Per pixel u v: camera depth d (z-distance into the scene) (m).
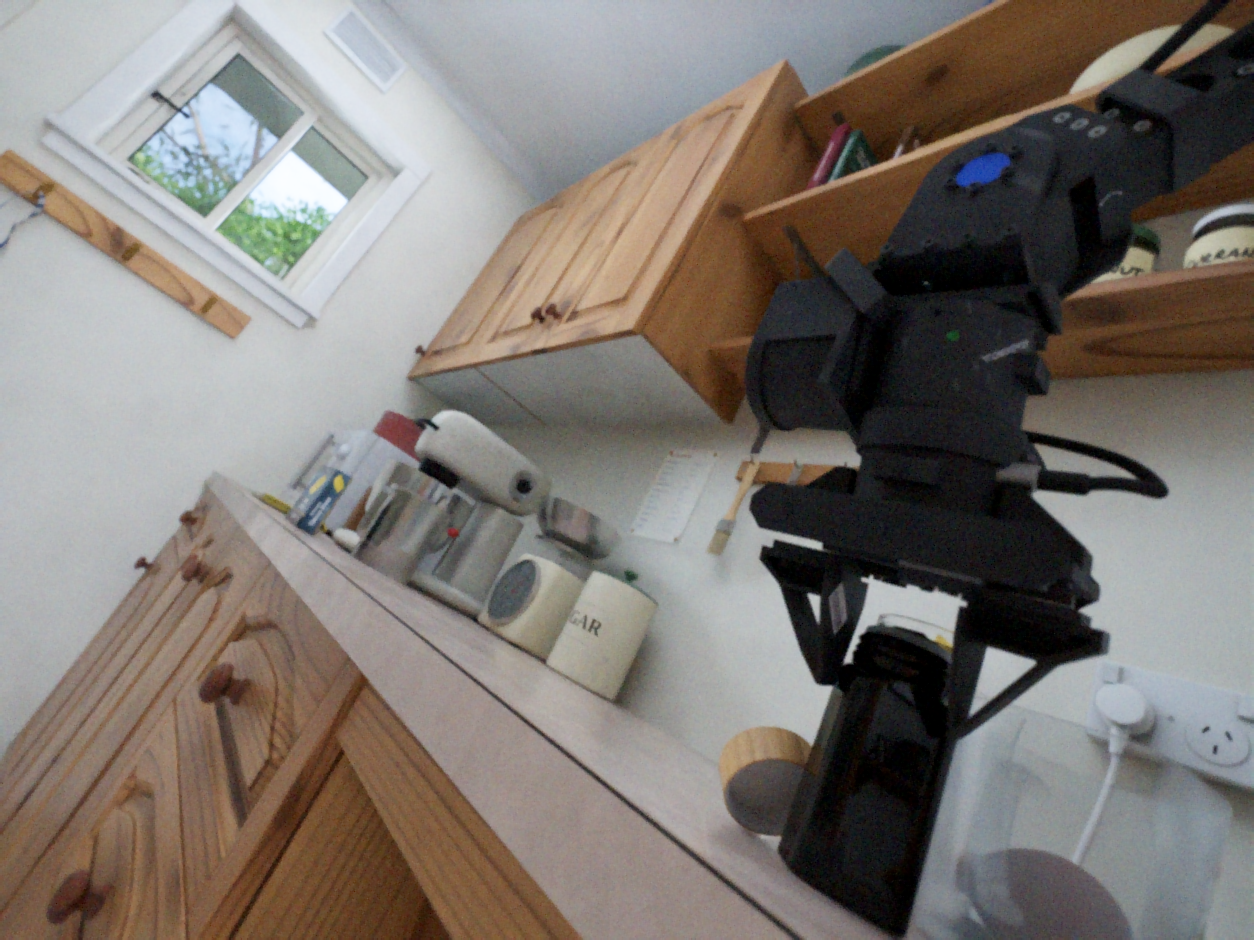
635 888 0.174
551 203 2.045
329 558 0.581
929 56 1.096
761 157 1.261
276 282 1.776
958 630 0.215
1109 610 0.627
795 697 0.803
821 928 0.158
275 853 0.385
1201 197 0.795
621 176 1.654
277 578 0.693
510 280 1.843
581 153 2.094
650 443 1.377
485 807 0.233
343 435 1.676
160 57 1.620
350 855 0.412
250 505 0.973
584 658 0.911
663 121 1.817
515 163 2.267
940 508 0.227
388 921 0.428
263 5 1.763
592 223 1.586
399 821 0.304
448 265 2.131
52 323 1.510
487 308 1.822
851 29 1.361
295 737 0.452
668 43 1.598
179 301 1.651
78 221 1.523
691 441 1.277
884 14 1.306
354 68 1.932
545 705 0.333
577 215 1.732
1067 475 0.216
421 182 2.054
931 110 1.173
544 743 0.231
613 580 0.957
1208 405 0.672
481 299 1.939
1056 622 0.205
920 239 0.266
